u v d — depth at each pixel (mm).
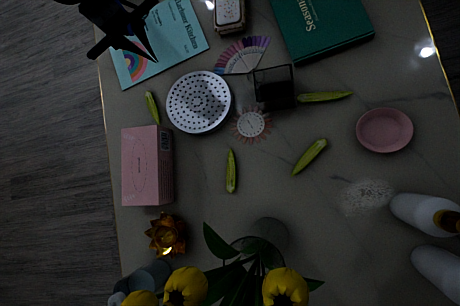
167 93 656
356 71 526
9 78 2007
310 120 544
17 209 1839
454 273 351
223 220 578
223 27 585
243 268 392
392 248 476
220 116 574
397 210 442
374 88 513
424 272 412
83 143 1719
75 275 1629
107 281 1554
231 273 360
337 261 501
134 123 677
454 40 1145
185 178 617
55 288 1666
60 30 1893
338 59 539
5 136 1954
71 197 1703
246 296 322
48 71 1887
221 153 596
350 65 531
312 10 543
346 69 532
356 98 521
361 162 506
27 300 1726
